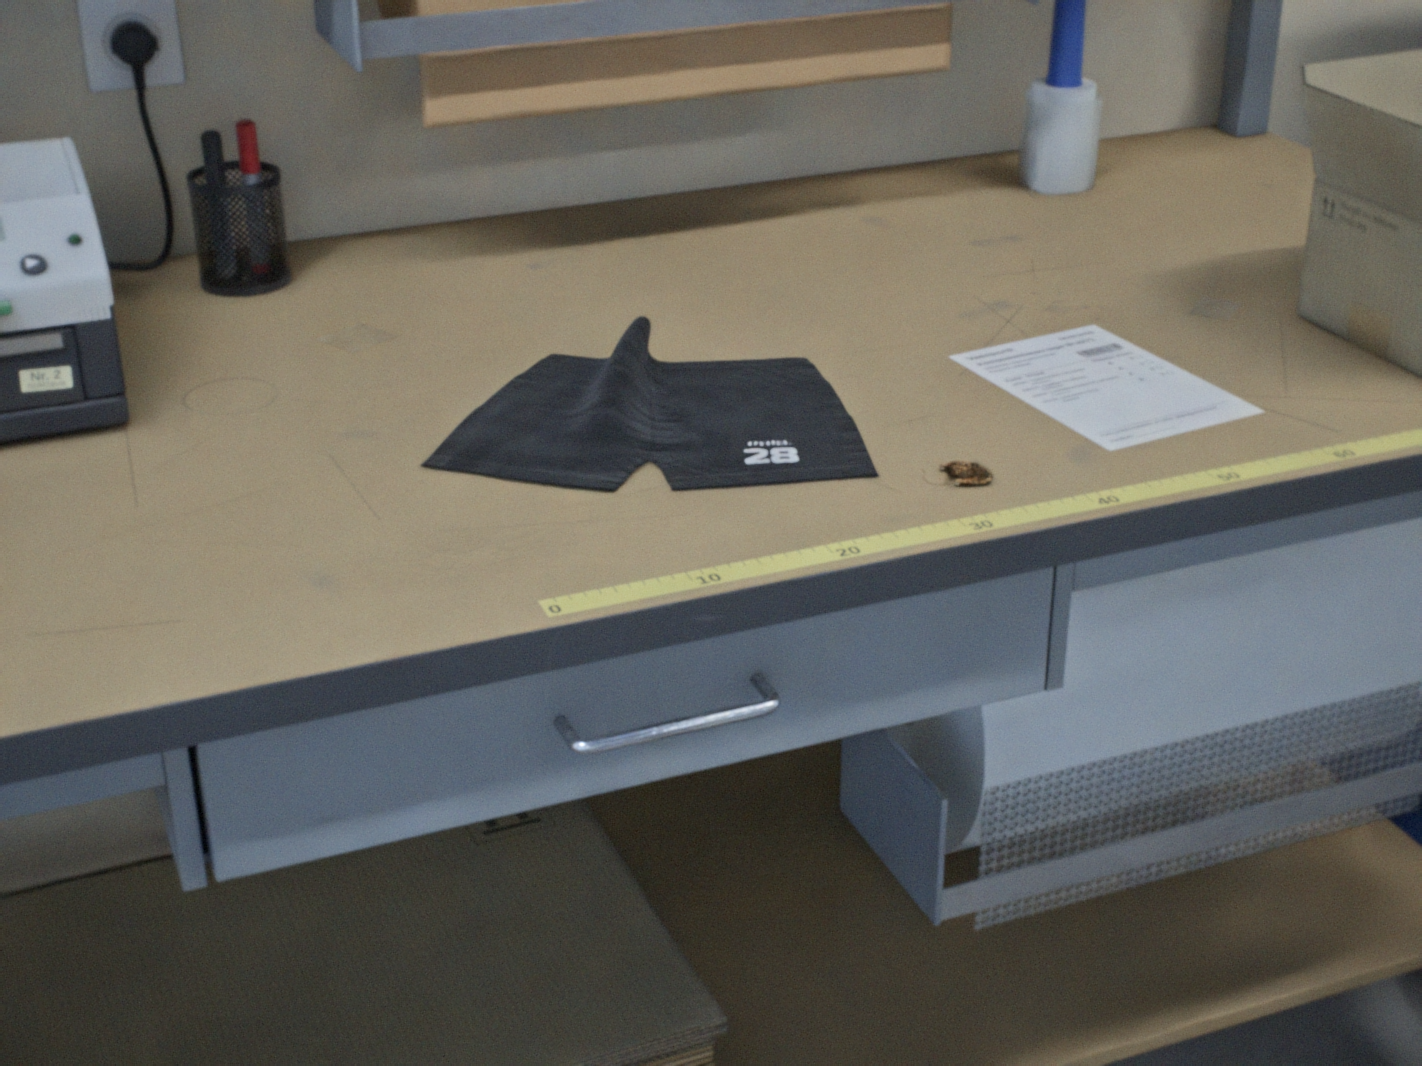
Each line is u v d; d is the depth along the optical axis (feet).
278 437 4.923
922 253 6.125
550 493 4.635
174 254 6.153
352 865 6.517
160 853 7.020
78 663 3.958
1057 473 4.720
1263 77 7.164
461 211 6.448
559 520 4.511
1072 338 5.488
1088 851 5.789
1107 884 6.117
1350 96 5.474
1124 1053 6.267
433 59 5.443
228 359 5.378
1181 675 5.891
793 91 6.717
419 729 4.184
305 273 5.985
